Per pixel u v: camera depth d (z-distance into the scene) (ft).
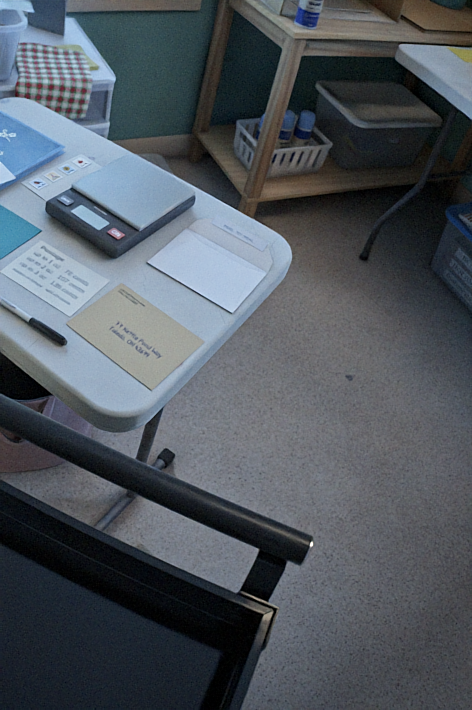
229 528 1.480
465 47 5.790
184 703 1.410
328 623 3.832
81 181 3.236
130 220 3.031
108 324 2.666
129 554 1.522
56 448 1.623
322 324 6.021
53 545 1.731
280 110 5.979
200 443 4.924
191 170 7.836
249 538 1.465
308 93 8.026
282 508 4.516
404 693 3.463
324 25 5.603
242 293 2.866
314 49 5.633
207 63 7.132
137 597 1.629
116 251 2.921
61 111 4.965
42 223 3.132
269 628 1.389
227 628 1.570
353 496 4.610
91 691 1.423
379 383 5.500
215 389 5.343
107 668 1.472
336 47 5.687
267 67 7.553
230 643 1.538
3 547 1.712
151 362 2.531
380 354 5.772
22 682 1.426
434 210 7.728
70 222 3.059
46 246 3.004
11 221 3.117
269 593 1.463
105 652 1.505
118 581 1.662
